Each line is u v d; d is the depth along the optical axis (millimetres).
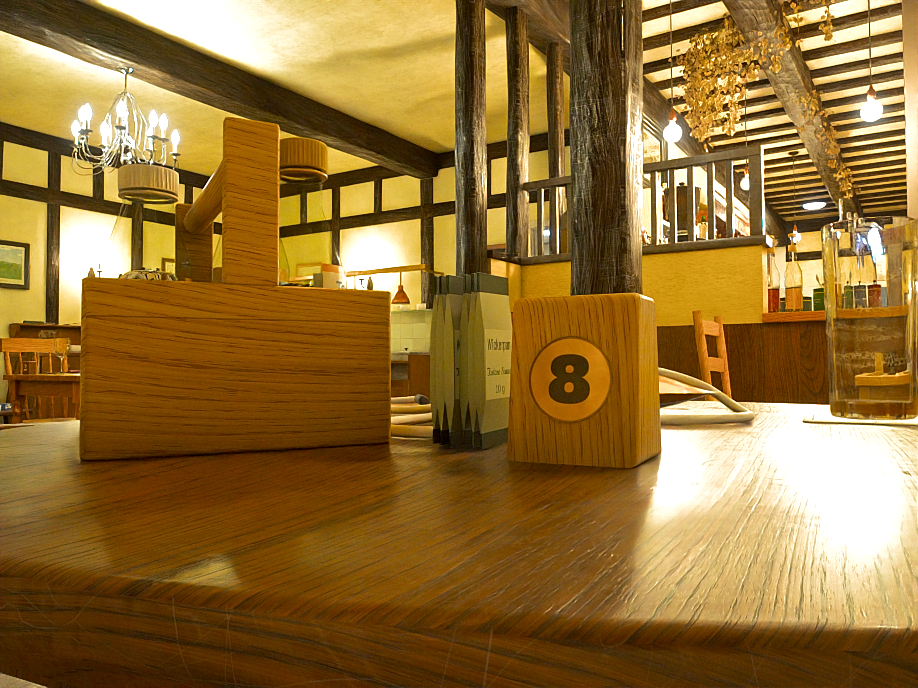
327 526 196
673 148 6157
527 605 131
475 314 373
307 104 5580
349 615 130
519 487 257
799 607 129
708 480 270
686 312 3290
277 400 372
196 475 288
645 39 4912
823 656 117
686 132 6448
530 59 4900
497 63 4962
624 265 2398
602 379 313
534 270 3714
